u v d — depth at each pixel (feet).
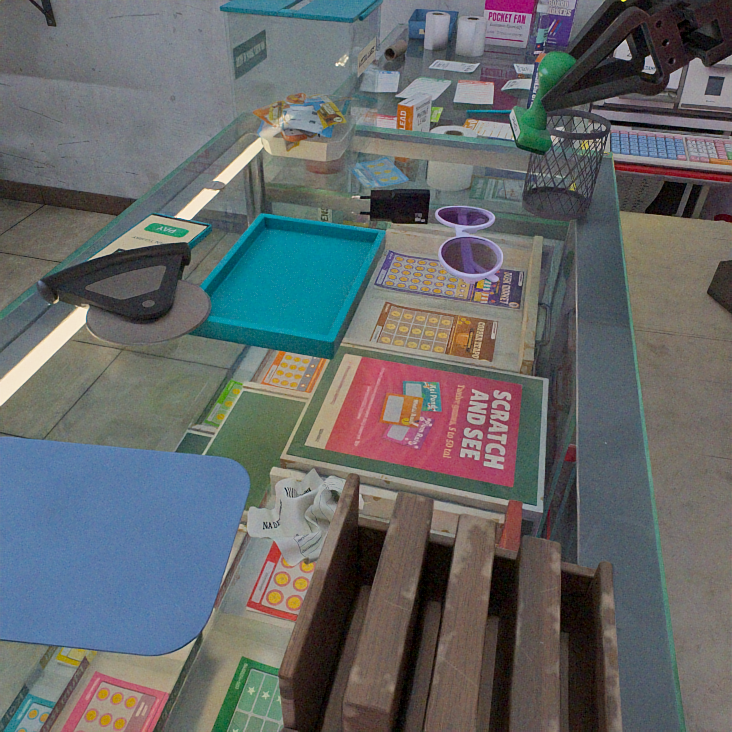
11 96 8.127
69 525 1.312
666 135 4.839
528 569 0.958
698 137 4.842
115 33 7.330
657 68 1.404
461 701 0.791
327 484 1.291
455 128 3.455
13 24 7.562
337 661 1.091
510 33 5.795
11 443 1.480
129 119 7.921
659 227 3.474
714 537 1.934
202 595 1.199
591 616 0.989
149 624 1.154
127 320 1.749
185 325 1.738
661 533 1.939
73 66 7.688
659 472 2.125
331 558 0.898
